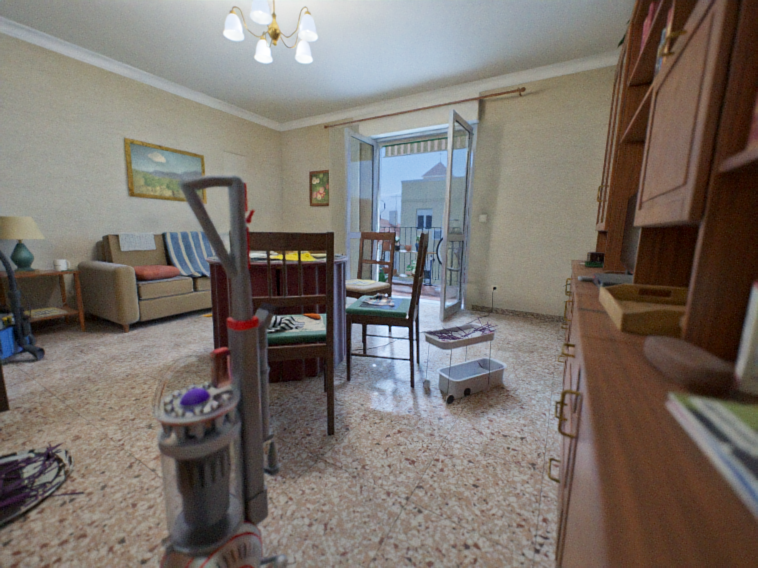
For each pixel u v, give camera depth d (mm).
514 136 3423
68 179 3020
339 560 920
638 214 1013
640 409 403
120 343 2597
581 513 470
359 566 905
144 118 3498
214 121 4168
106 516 1047
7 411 1626
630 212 1708
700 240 573
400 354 2465
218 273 1933
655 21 1253
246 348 772
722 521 247
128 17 2514
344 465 1292
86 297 3067
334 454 1354
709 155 559
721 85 541
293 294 1909
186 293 3264
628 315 715
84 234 3158
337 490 1168
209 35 2731
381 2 2302
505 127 3456
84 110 3070
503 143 3486
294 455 1345
